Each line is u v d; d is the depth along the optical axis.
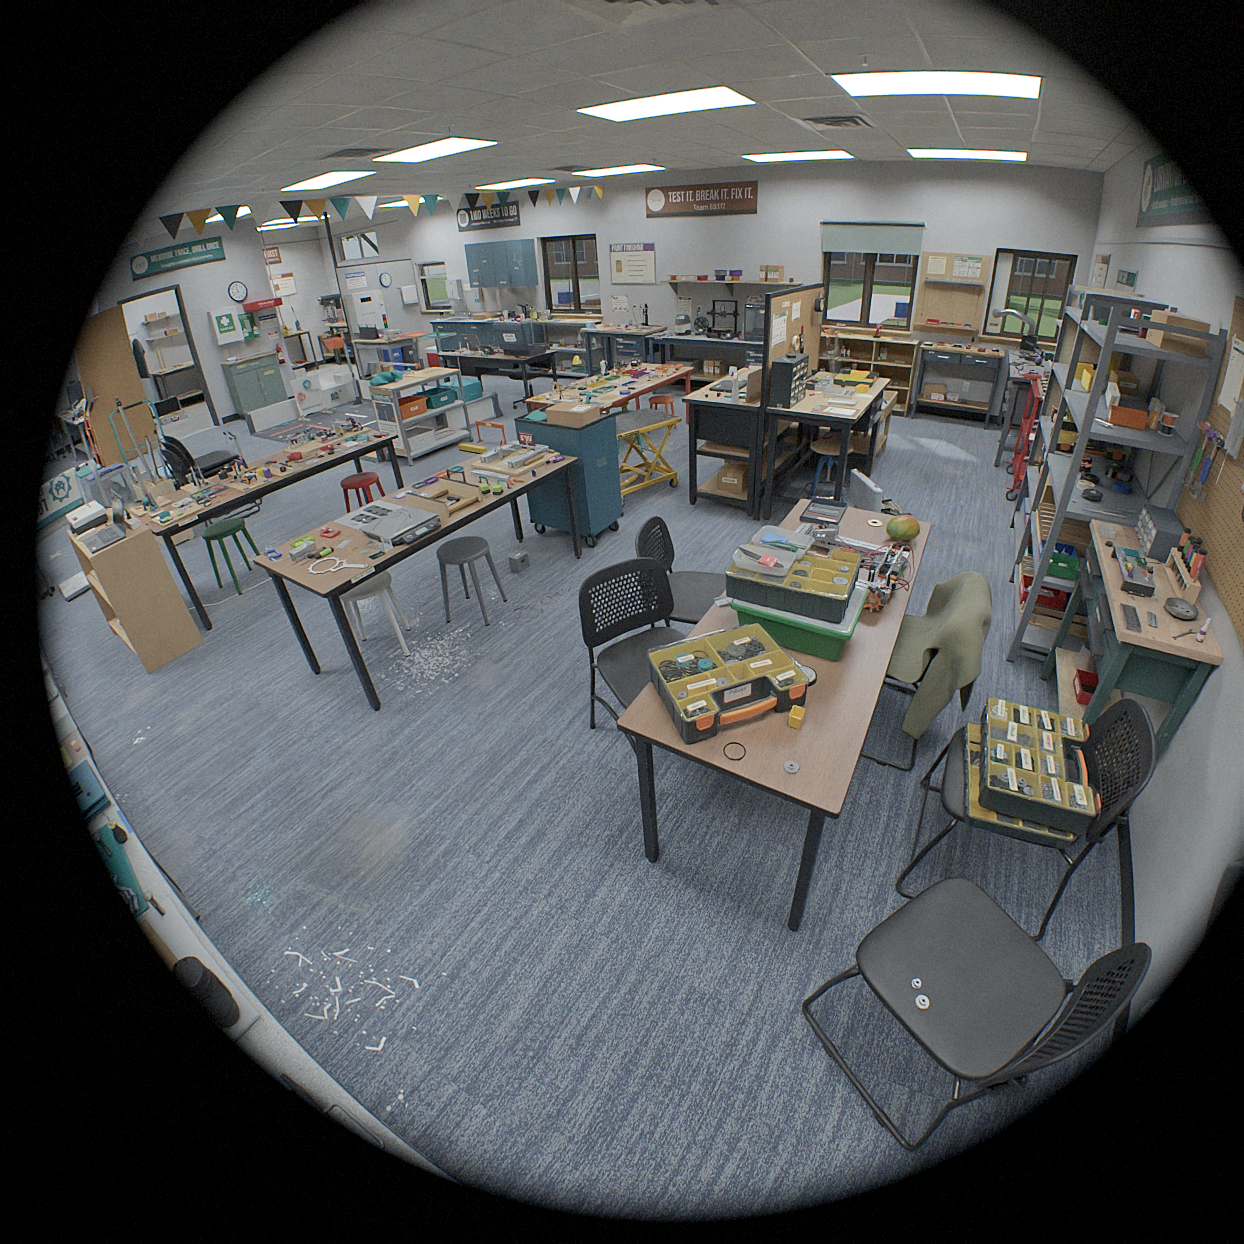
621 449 6.058
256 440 6.983
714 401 4.195
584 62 2.605
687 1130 1.311
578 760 2.454
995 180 5.536
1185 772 1.612
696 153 5.735
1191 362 1.955
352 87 2.499
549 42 2.270
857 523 2.743
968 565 3.809
